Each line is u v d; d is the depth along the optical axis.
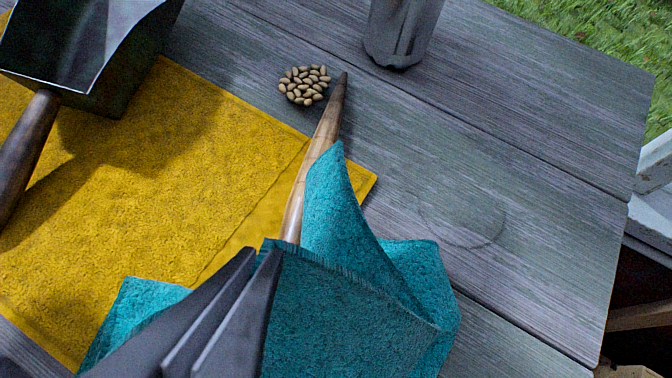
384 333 0.170
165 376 0.064
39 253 0.261
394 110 0.360
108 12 0.343
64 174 0.292
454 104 0.371
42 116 0.271
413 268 0.260
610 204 0.329
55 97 0.278
